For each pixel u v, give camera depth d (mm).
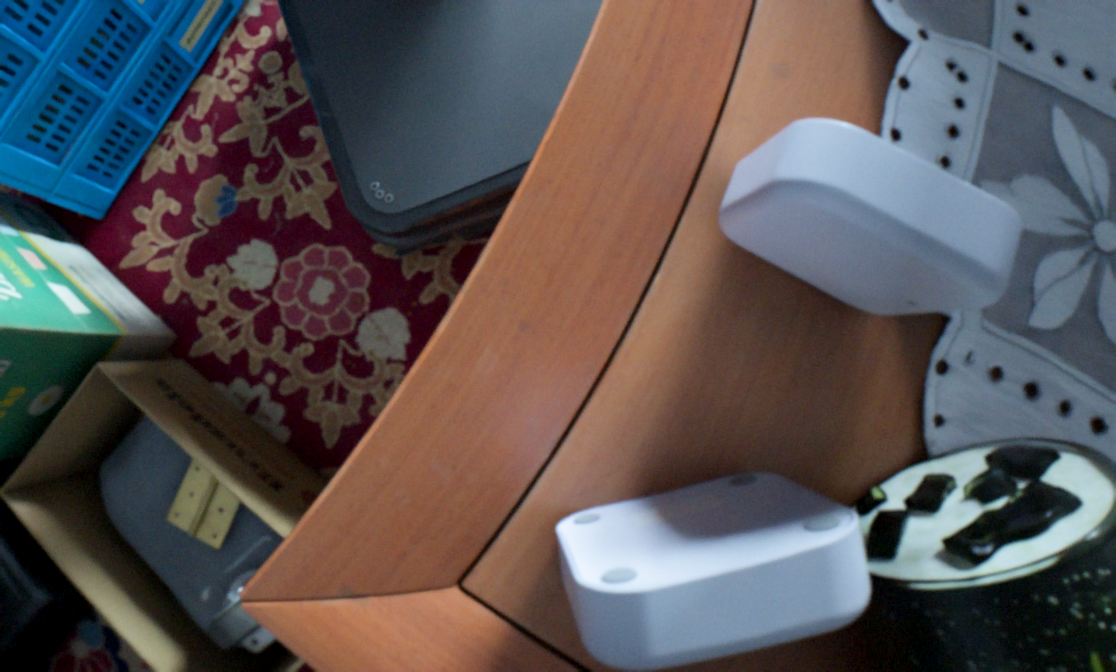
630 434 144
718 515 102
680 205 165
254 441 574
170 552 516
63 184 744
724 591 75
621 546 107
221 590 459
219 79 857
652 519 116
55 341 527
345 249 682
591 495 141
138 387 551
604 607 88
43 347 517
